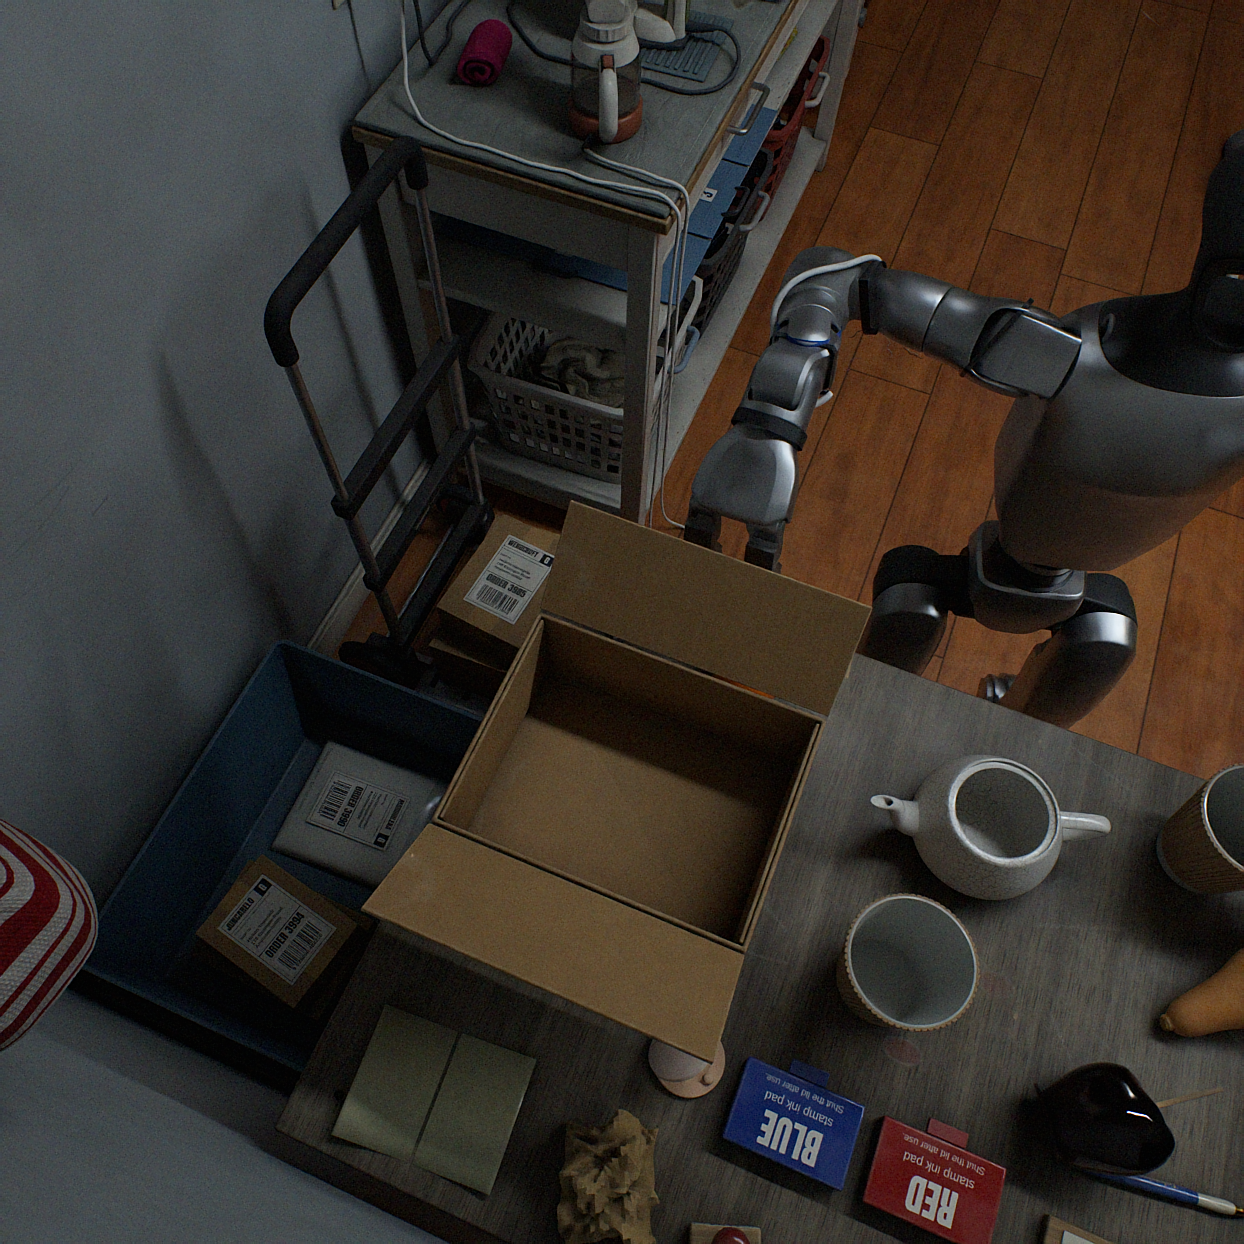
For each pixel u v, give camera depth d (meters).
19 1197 0.429
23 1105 0.605
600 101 1.251
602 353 2.067
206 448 1.393
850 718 0.997
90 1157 0.554
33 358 1.059
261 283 1.376
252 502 1.549
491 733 0.880
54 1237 0.400
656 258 1.404
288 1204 0.674
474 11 1.498
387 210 1.520
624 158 1.359
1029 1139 0.831
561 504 2.052
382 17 1.418
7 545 1.118
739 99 1.448
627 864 0.924
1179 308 0.859
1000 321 0.916
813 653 0.860
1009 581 1.202
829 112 2.493
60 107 0.982
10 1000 0.527
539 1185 0.809
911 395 2.309
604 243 1.418
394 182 1.466
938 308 0.933
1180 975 0.893
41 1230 0.401
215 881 1.765
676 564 0.870
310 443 1.648
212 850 1.721
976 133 2.723
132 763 1.497
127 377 1.200
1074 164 2.674
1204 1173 0.823
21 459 1.093
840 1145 0.808
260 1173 0.739
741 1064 0.853
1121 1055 0.862
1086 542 1.062
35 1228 0.400
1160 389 0.884
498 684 1.858
